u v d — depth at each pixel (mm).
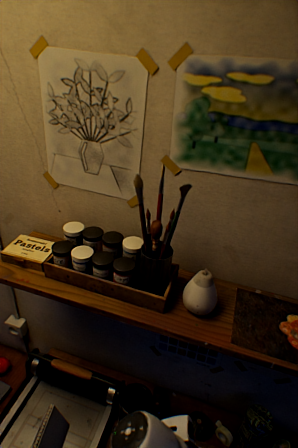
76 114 652
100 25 549
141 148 645
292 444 958
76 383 961
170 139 616
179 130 600
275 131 547
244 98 535
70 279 695
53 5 557
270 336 619
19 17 587
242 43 496
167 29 519
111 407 962
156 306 645
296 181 580
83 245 728
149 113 603
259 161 582
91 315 1009
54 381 988
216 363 930
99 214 776
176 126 598
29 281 707
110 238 699
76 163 716
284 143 552
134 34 539
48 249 767
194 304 624
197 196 663
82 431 921
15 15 587
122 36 547
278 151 562
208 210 672
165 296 634
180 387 1061
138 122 618
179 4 496
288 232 639
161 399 986
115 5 525
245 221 657
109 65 578
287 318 662
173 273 696
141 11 518
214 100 552
